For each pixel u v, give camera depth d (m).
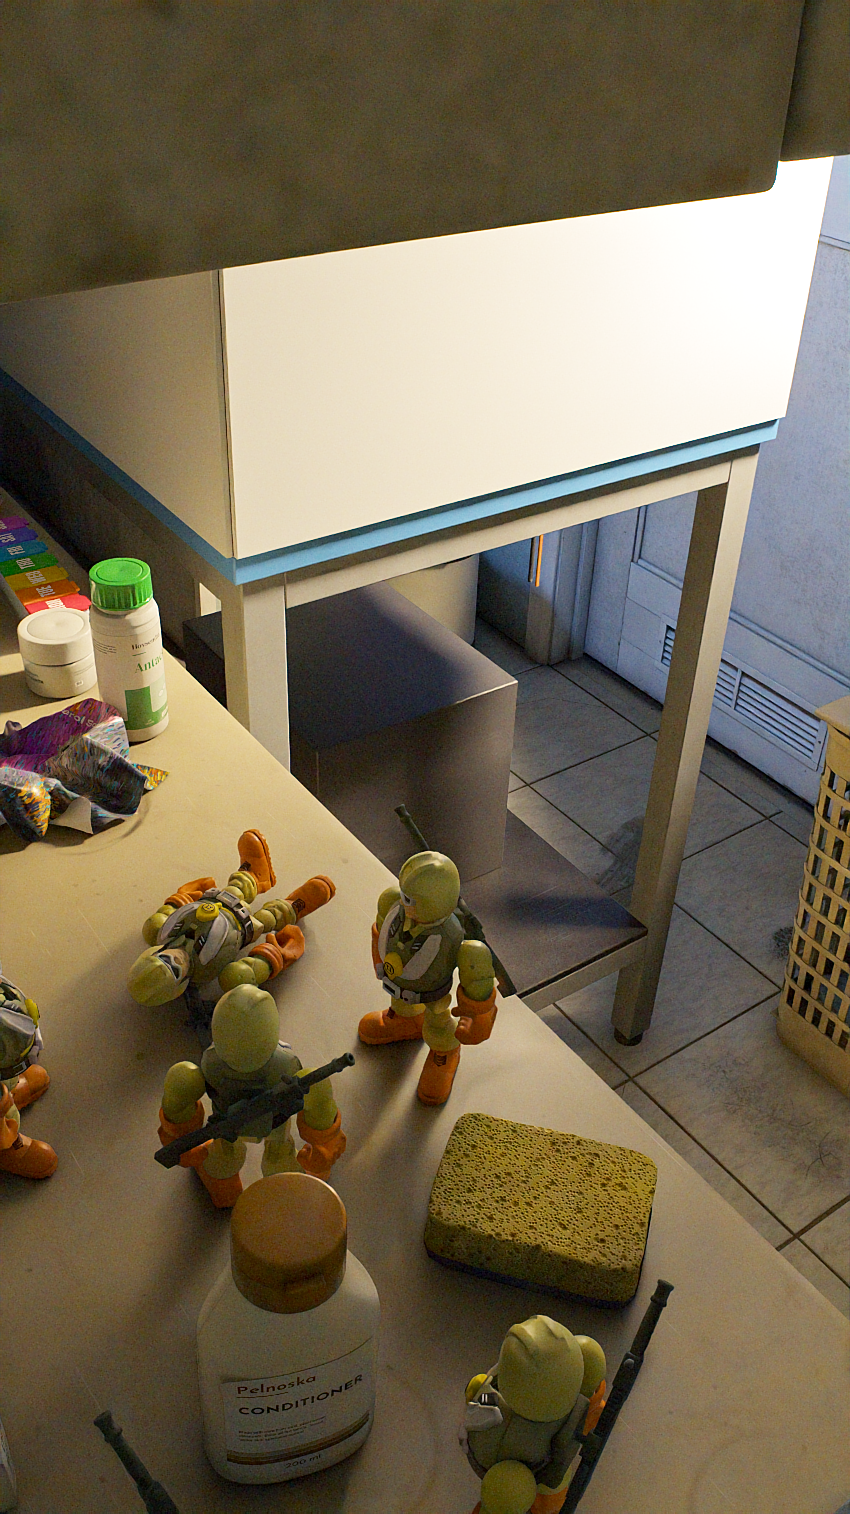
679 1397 0.516
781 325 1.234
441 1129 0.623
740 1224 0.585
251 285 0.904
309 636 1.682
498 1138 0.582
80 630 0.904
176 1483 0.483
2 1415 0.502
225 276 0.890
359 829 1.580
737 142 0.116
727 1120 1.729
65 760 0.831
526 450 1.129
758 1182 1.649
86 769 0.824
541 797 2.298
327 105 0.092
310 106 0.092
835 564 2.084
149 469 1.093
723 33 0.109
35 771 0.845
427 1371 0.523
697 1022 1.872
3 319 1.300
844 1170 1.667
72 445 1.289
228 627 1.097
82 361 1.148
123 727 0.855
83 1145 0.609
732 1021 1.876
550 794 2.307
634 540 2.451
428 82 0.096
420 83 0.096
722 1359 0.530
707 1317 0.546
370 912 0.747
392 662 1.635
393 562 1.129
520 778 2.346
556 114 0.104
